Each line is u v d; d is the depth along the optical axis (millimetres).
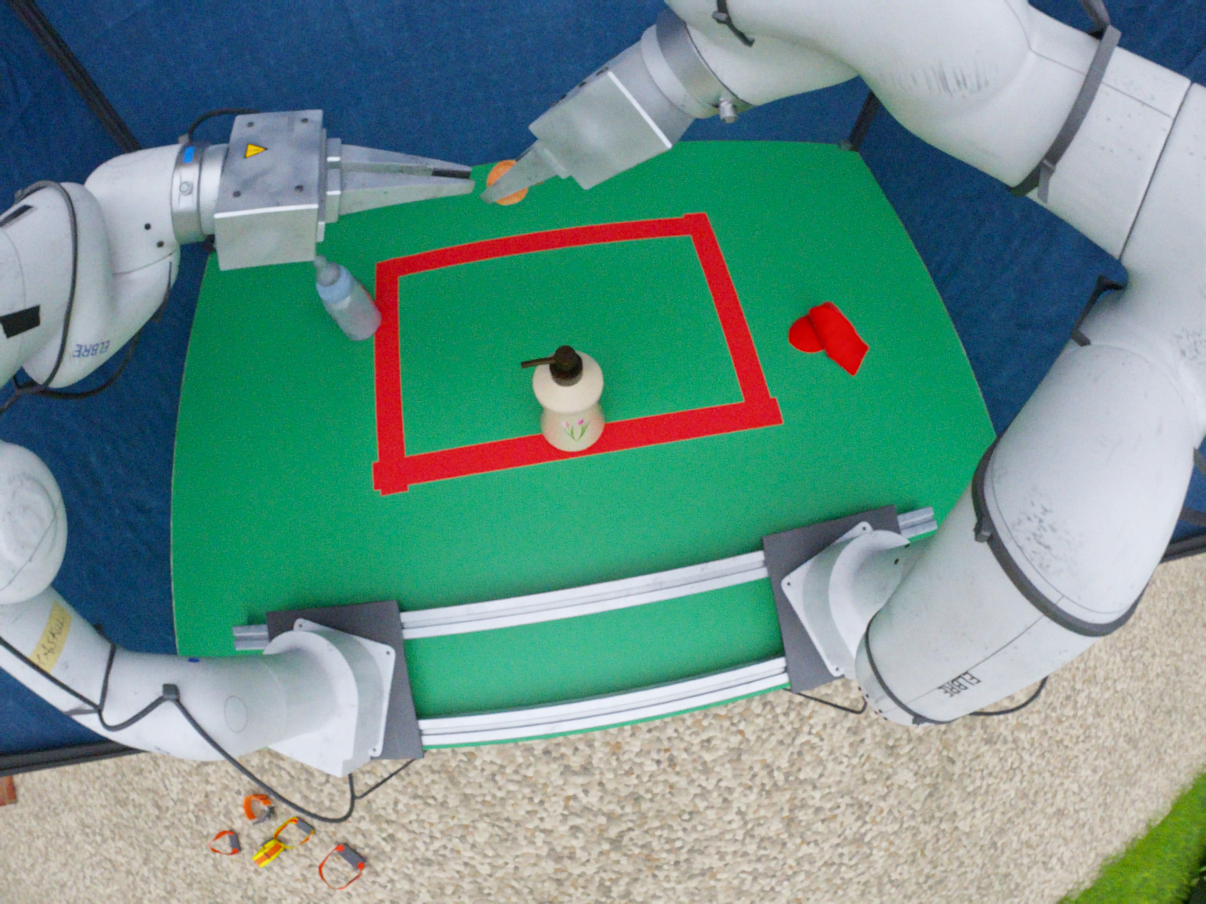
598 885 1134
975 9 80
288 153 279
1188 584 1302
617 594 543
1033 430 121
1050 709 1222
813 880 1114
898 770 1208
